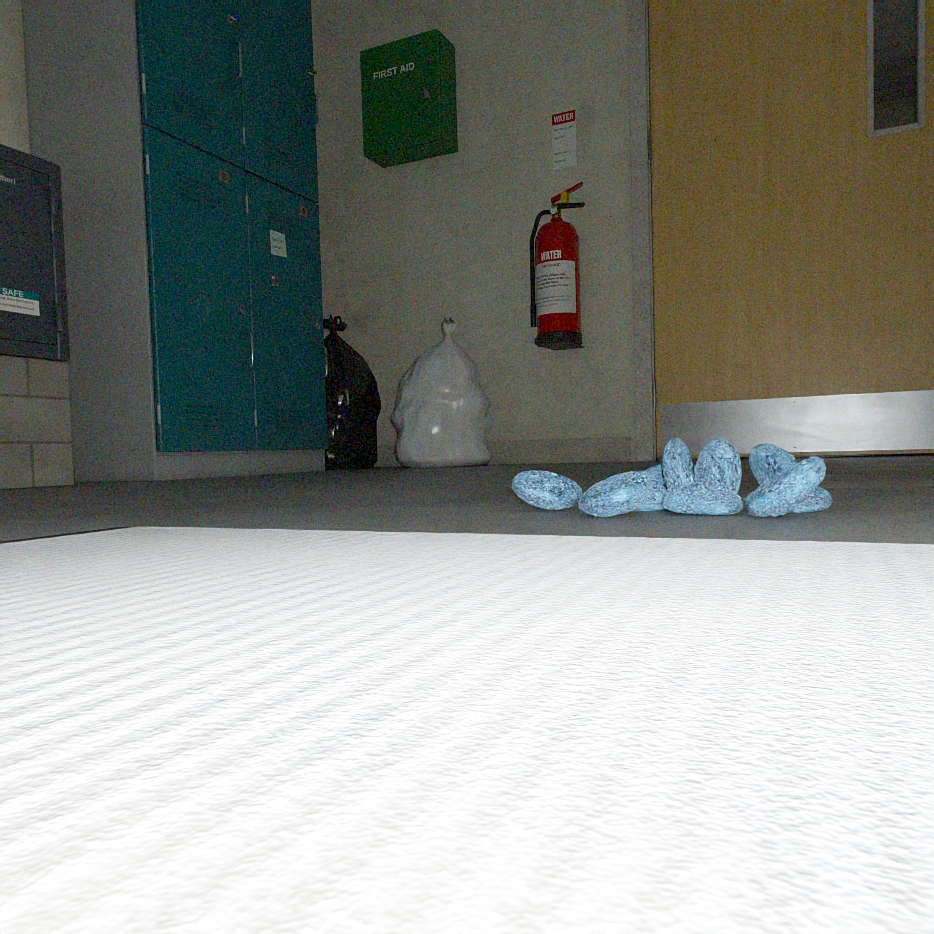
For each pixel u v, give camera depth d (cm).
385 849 9.9
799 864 9.3
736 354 257.8
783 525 52.1
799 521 54.4
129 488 157.1
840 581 27.6
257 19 239.2
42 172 177.8
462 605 25.3
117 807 11.3
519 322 290.6
